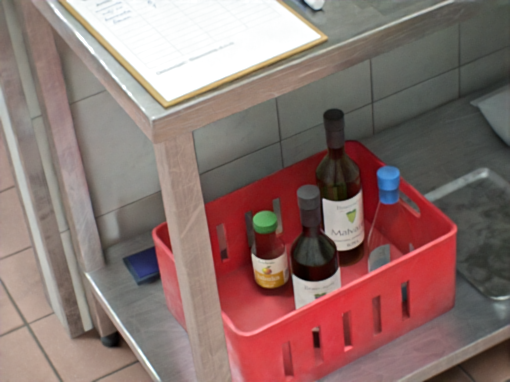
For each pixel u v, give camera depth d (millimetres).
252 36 1618
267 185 2227
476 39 2593
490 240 2300
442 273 2114
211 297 1764
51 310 2558
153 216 2427
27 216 2401
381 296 2062
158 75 1573
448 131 2544
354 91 2506
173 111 1526
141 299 2269
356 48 1613
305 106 2465
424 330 2153
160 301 2261
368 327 2087
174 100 1533
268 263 2186
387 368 2098
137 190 2374
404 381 2084
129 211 2392
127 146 2308
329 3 1669
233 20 1650
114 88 1602
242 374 2016
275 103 2424
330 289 2056
